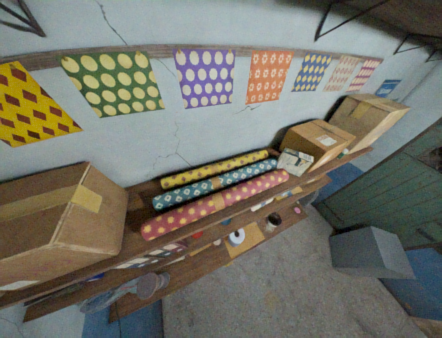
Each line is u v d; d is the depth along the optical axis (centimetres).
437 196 86.9
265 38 26.0
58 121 21.2
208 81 27.4
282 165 45.6
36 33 14.0
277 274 147.4
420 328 106.7
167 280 80.3
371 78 52.8
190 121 33.4
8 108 17.0
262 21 23.5
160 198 32.7
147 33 18.8
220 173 45.5
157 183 41.8
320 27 27.9
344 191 157.6
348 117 50.4
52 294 38.1
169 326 116.3
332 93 49.4
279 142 60.5
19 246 14.7
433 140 82.9
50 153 24.6
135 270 48.6
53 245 16.0
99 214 25.1
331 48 33.9
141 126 29.0
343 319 118.9
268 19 23.6
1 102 16.1
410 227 106.2
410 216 104.9
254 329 116.1
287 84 37.3
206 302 129.7
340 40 33.0
